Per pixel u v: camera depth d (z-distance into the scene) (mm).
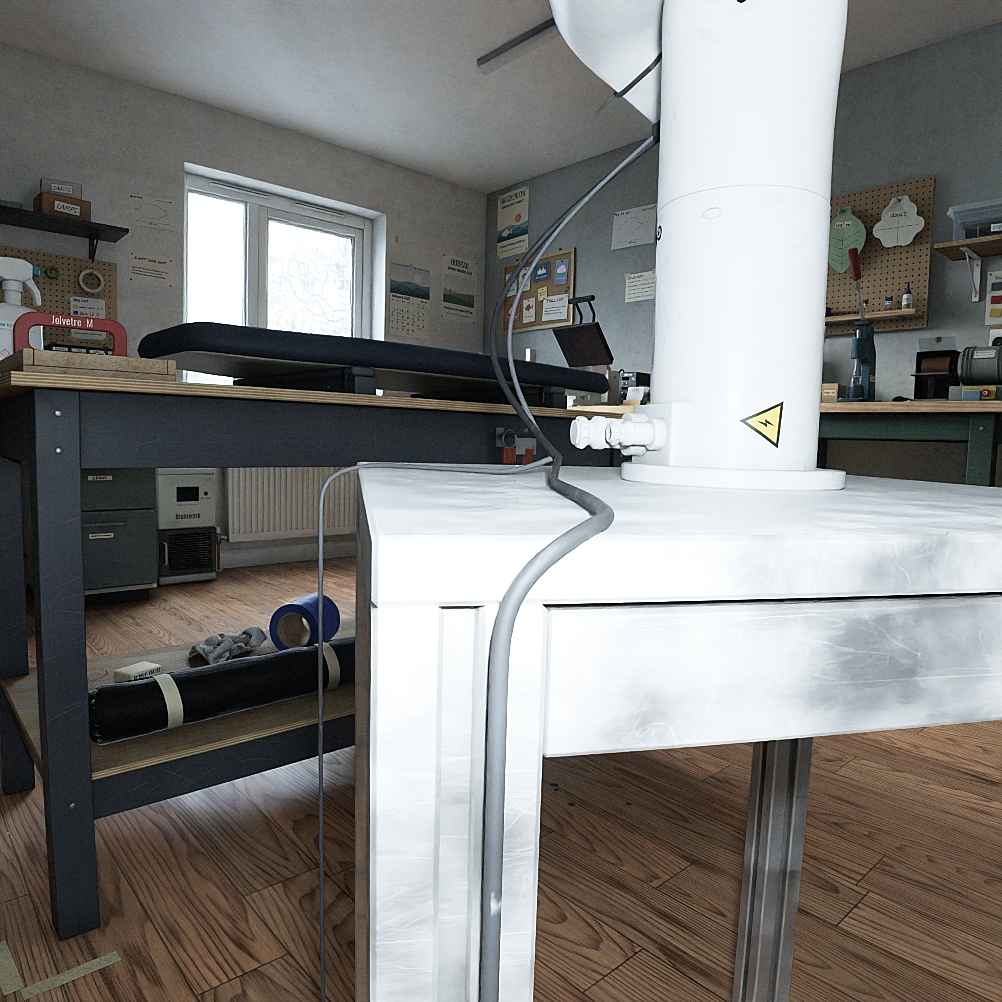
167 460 1039
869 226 2989
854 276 2488
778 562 175
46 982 901
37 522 925
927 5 2541
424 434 1347
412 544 155
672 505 253
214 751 1123
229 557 3836
